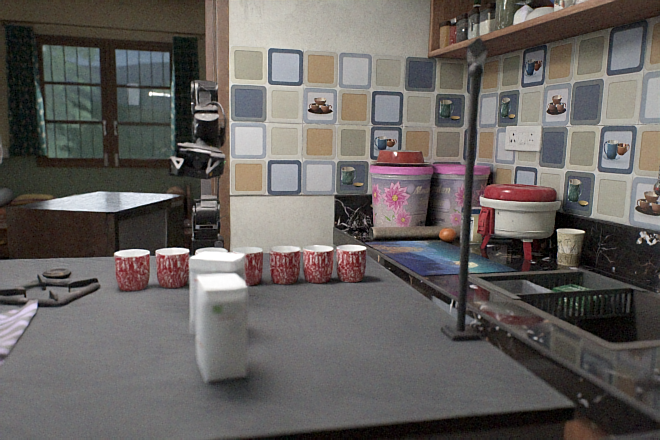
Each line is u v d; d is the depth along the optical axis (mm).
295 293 1429
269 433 754
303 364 984
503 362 1013
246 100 2297
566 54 1974
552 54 2046
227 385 896
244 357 923
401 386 906
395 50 2438
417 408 833
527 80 2191
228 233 2354
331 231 2482
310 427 772
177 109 5828
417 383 918
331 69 2371
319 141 2403
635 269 1675
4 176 5537
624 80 1723
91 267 1661
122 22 5614
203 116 1327
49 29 5455
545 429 862
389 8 2404
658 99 1606
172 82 5731
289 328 1168
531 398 874
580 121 1910
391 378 935
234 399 849
